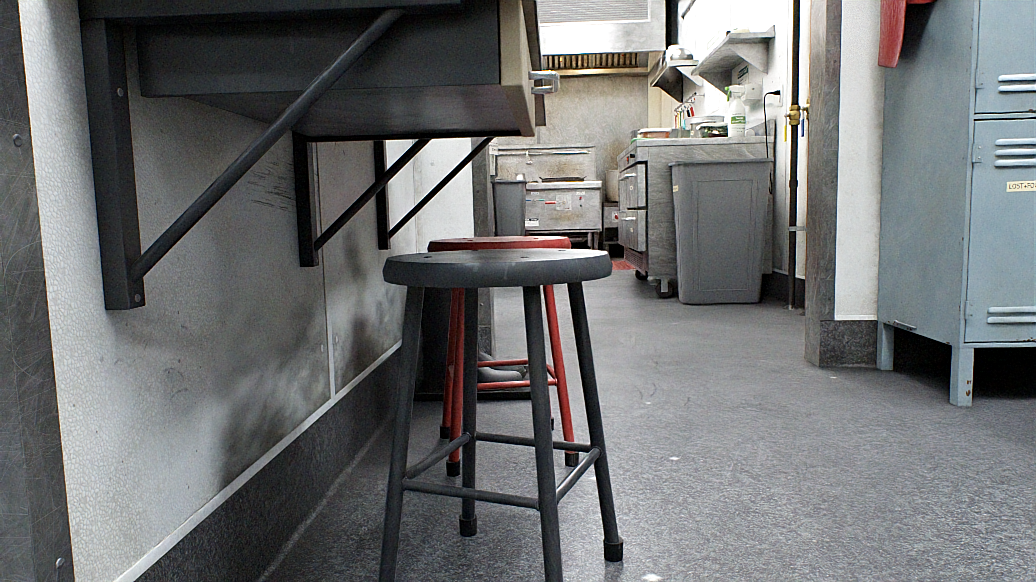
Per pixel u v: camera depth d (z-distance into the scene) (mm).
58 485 622
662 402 1903
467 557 1073
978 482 1310
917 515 1178
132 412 739
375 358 1738
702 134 4317
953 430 1610
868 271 2239
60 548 623
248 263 1026
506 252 960
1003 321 1762
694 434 1628
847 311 2256
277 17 676
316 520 1217
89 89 672
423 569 1040
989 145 1722
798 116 3444
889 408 1795
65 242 642
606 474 1030
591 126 8053
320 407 1322
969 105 1714
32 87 605
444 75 695
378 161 1763
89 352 672
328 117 955
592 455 993
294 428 1193
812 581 980
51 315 623
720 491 1298
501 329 3156
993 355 2241
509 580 1003
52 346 623
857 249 2234
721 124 4163
